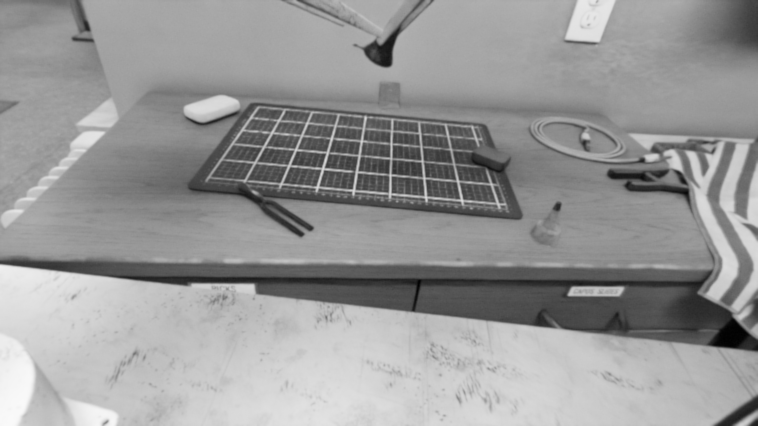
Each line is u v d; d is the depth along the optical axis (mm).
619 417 327
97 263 432
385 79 811
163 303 381
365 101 835
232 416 304
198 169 582
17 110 2445
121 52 750
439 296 510
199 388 319
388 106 816
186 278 465
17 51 3247
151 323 363
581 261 487
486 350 368
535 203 580
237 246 461
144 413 301
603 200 601
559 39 785
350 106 806
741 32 799
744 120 918
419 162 643
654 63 826
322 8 318
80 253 434
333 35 755
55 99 2606
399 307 518
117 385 316
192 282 467
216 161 598
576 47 797
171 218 491
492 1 738
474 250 488
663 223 565
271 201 517
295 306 391
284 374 334
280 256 454
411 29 758
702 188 728
